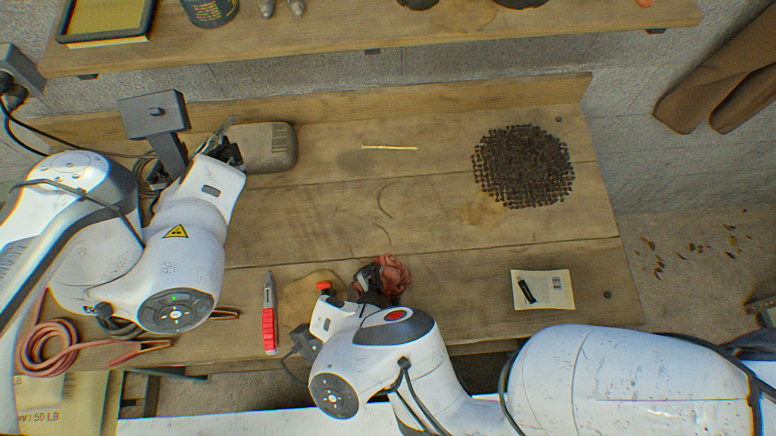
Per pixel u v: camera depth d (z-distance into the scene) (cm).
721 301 173.7
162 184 62.9
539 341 41.7
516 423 43.3
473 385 164.2
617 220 189.1
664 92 113.0
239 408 163.3
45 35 82.1
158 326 45.5
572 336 39.9
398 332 55.6
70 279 42.8
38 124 99.5
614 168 149.6
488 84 99.7
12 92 84.8
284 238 95.8
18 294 32.4
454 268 91.9
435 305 88.9
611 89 110.4
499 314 87.8
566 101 107.1
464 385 61.6
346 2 65.7
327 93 100.1
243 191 100.8
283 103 100.0
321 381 54.6
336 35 63.0
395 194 99.3
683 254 182.0
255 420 90.0
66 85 94.5
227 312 87.7
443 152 103.3
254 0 66.5
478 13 63.5
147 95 50.5
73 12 64.7
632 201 177.3
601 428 34.9
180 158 54.6
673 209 188.5
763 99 102.0
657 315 172.3
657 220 188.5
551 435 39.6
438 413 56.2
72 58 63.0
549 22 62.9
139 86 96.8
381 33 62.9
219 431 89.3
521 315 87.6
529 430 41.9
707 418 30.4
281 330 87.8
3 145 111.9
